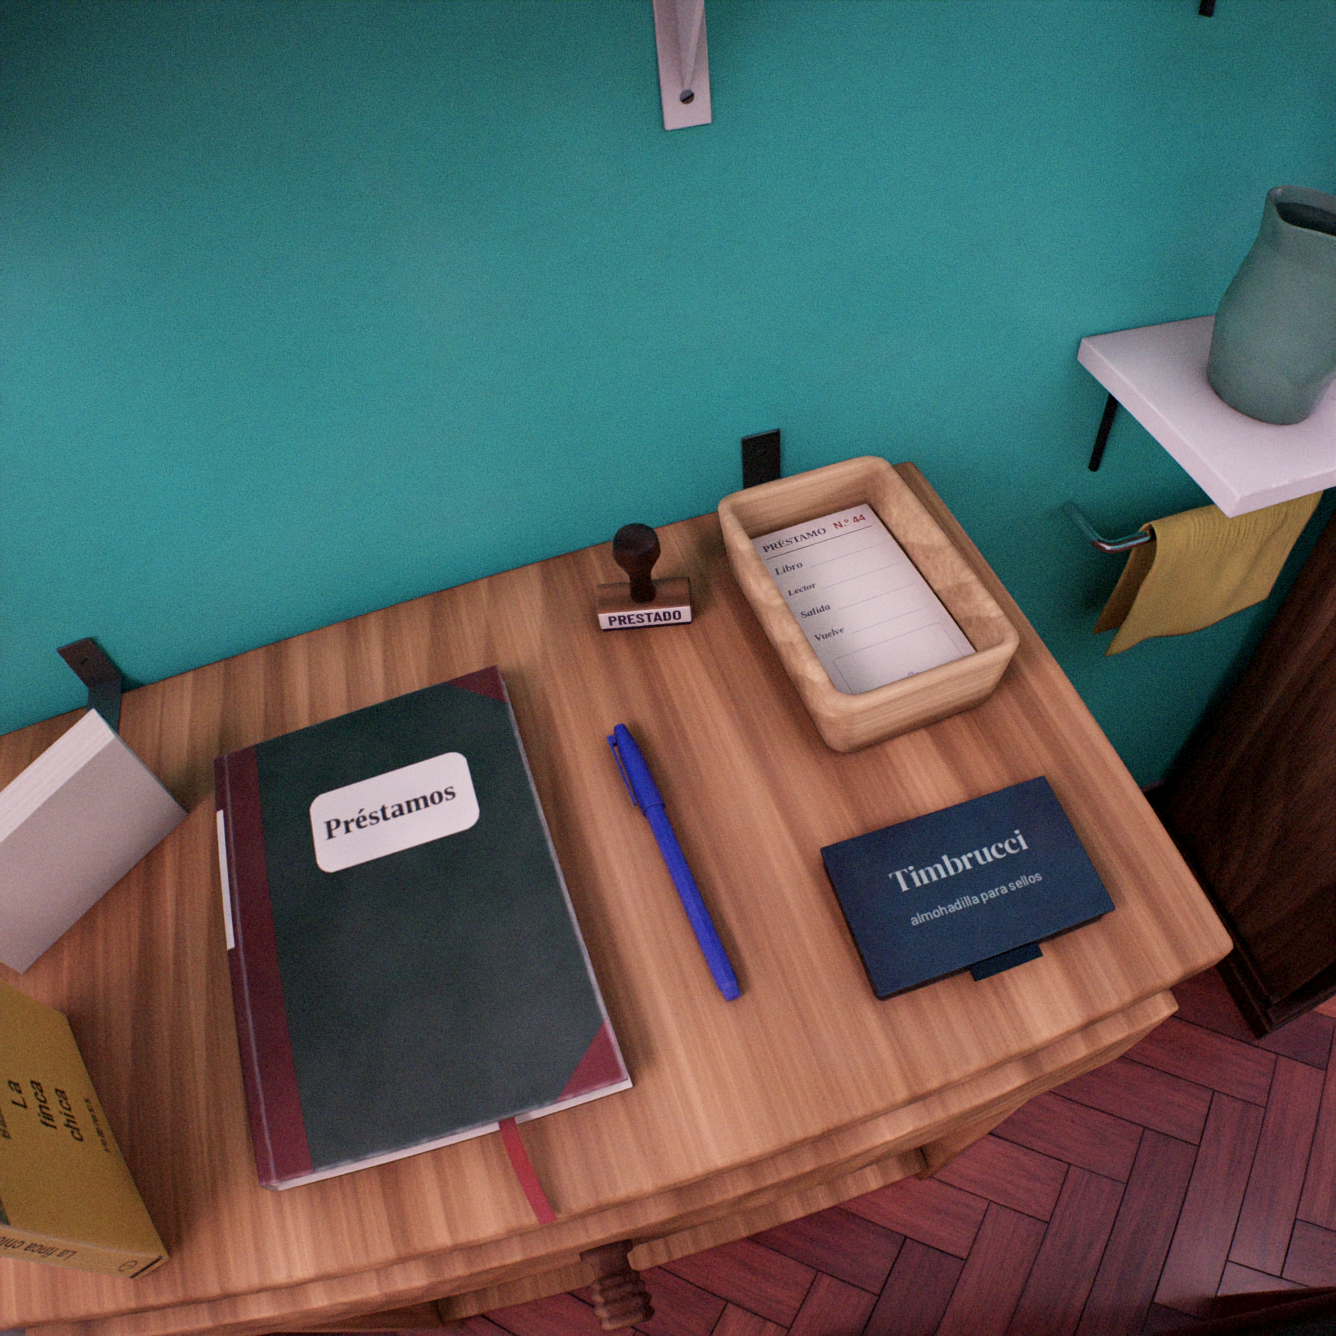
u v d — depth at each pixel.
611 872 0.424
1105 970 0.375
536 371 0.462
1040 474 0.644
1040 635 0.814
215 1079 0.373
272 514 0.474
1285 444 0.480
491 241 0.400
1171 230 0.501
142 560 0.465
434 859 0.414
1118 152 0.449
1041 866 0.392
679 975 0.392
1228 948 0.374
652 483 0.545
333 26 0.303
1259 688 0.956
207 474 0.441
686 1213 0.359
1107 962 0.377
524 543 0.550
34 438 0.388
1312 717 0.883
